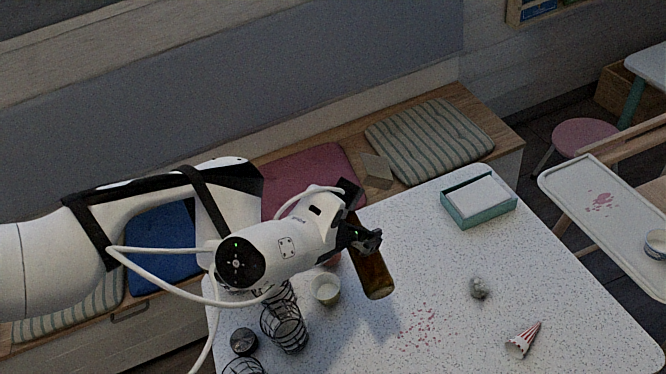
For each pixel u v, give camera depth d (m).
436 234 1.044
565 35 1.990
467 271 0.965
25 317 0.483
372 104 1.825
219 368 0.924
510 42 1.907
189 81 1.468
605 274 1.670
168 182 0.565
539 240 0.982
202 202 0.588
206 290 1.060
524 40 1.927
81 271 0.494
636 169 1.962
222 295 1.042
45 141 1.436
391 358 0.871
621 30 2.093
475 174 1.144
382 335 0.905
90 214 0.505
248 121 1.635
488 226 1.032
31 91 1.373
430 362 0.852
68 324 1.408
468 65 1.913
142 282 1.437
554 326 0.853
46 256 0.471
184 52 1.405
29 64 1.320
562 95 2.267
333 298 0.948
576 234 1.804
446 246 1.017
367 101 1.805
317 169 1.628
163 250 0.542
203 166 0.613
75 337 1.470
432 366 0.846
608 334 0.825
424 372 0.842
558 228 1.300
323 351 0.906
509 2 1.736
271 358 0.917
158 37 1.394
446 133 1.630
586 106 2.281
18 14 1.231
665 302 0.820
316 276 0.976
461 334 0.876
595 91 2.263
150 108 1.482
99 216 0.511
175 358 1.772
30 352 1.443
